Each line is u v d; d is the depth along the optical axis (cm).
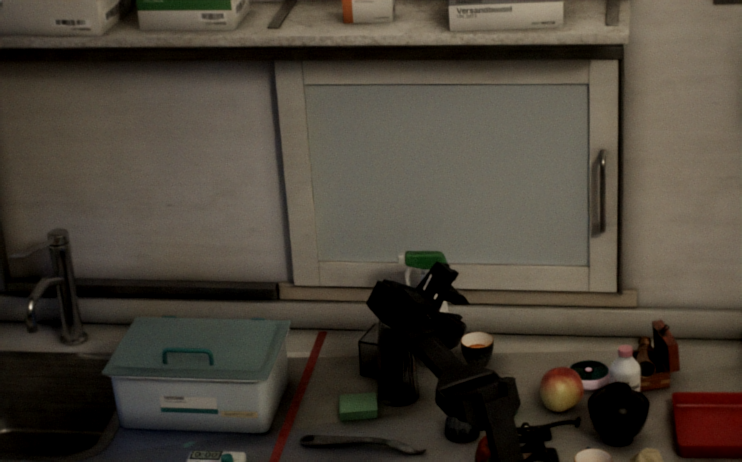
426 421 292.7
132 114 315.7
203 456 282.1
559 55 292.2
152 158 319.2
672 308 313.8
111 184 323.3
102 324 335.6
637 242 309.6
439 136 305.0
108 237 328.9
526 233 310.8
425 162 307.8
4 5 289.1
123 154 319.9
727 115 295.4
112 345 326.9
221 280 328.9
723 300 311.9
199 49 303.7
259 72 307.2
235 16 286.1
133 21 294.1
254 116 311.5
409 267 303.1
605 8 283.3
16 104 319.0
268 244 323.3
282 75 303.9
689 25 289.2
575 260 311.6
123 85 313.2
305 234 318.0
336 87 304.1
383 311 253.5
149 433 295.0
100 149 320.3
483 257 314.6
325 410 298.5
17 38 289.5
